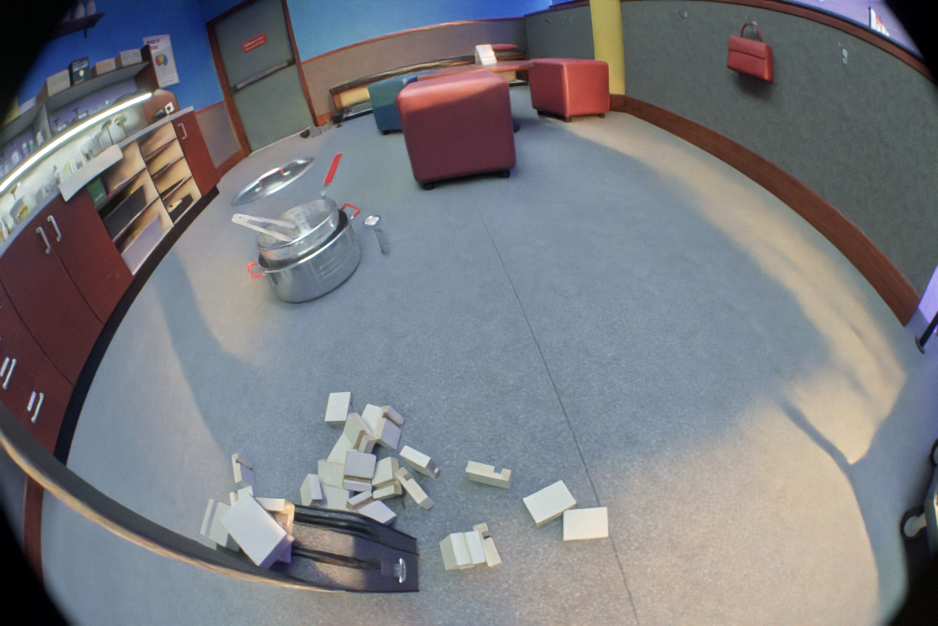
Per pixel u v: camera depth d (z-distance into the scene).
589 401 0.576
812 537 0.269
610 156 1.367
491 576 0.389
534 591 0.364
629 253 0.851
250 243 1.266
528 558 0.403
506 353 0.678
